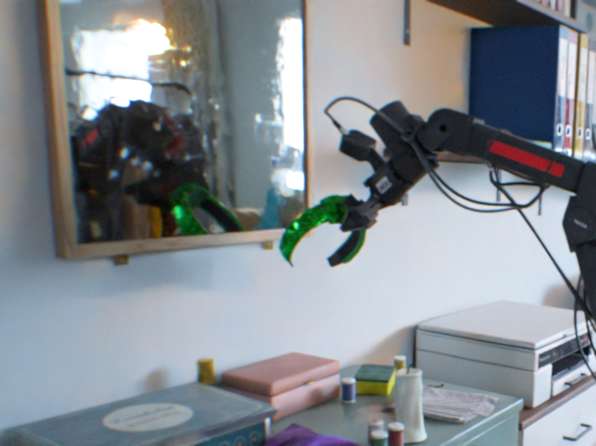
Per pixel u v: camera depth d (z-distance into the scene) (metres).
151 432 0.955
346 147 1.138
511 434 1.411
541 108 1.793
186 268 1.203
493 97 1.847
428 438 1.197
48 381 1.025
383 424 1.248
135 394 1.150
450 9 1.755
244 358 1.339
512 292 2.250
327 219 1.189
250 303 1.334
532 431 1.638
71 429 0.950
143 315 1.145
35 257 0.988
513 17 1.811
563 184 1.077
